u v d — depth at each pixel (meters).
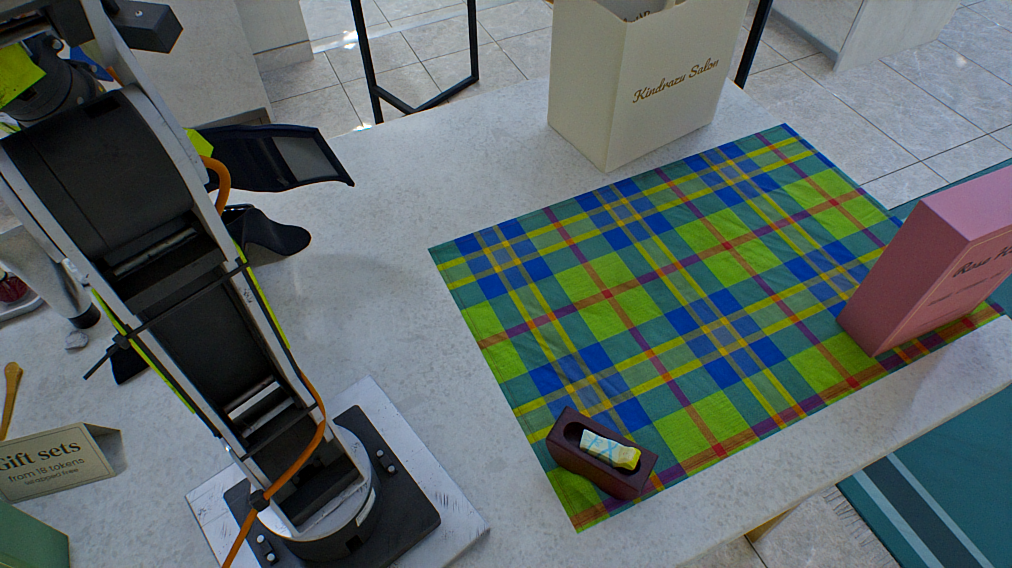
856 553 1.255
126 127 0.245
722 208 0.814
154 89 0.254
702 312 0.714
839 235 0.783
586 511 0.579
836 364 0.670
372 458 0.582
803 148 0.884
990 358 0.672
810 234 0.784
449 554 0.543
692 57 0.791
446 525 0.558
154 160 0.249
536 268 0.757
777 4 2.394
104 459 0.593
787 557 1.253
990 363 0.668
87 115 0.244
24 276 0.633
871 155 1.986
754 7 2.548
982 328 0.696
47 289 0.653
